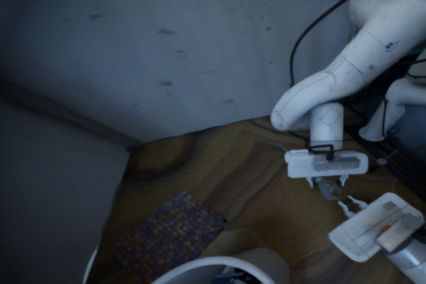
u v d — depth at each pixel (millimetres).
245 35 509
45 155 462
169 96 616
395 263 244
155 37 446
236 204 537
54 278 378
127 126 681
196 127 806
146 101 605
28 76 438
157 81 555
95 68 467
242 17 466
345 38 623
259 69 630
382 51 196
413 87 413
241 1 434
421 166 579
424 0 154
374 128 600
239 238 464
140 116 652
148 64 502
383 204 307
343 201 331
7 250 333
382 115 531
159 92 588
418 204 498
